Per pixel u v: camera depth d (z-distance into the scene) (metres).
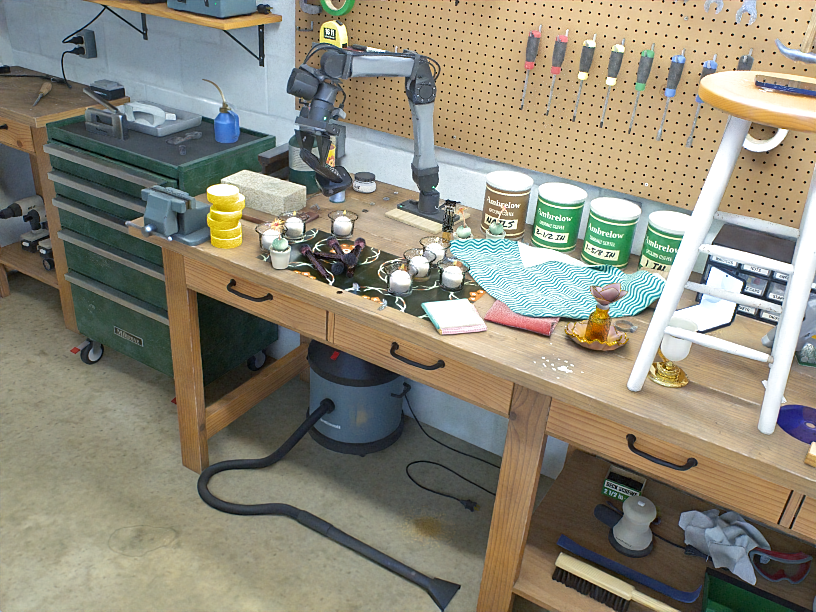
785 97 1.287
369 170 2.542
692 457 1.547
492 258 2.047
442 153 2.371
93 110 2.554
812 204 1.305
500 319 1.754
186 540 2.291
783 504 1.483
